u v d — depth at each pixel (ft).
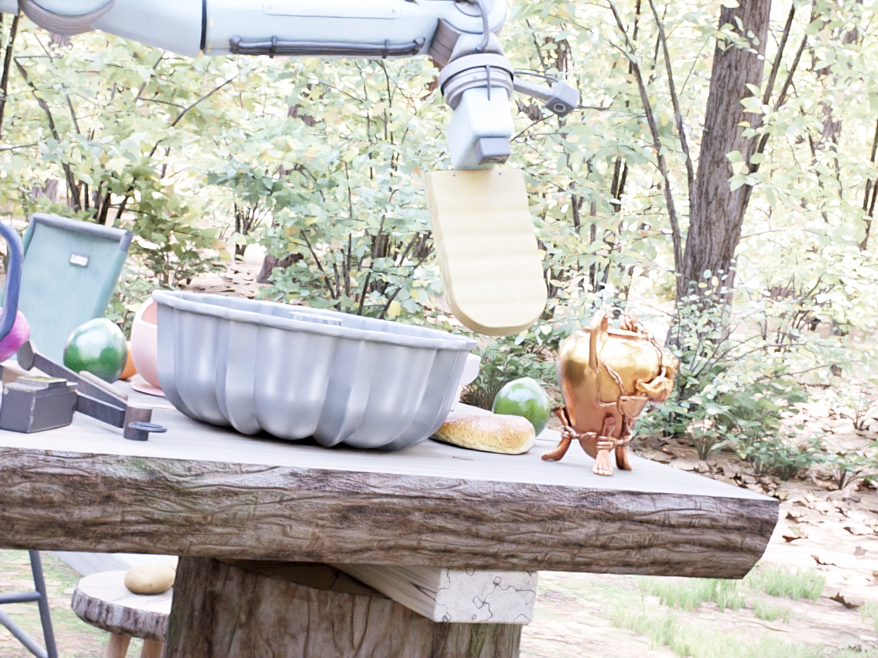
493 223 5.556
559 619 15.521
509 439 5.008
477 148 5.450
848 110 57.216
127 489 4.004
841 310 42.194
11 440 3.959
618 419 4.886
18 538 3.978
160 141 41.958
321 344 4.412
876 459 30.259
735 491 4.946
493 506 4.453
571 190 38.460
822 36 32.329
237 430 4.713
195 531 4.137
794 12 33.748
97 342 5.102
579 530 4.605
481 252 5.505
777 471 28.535
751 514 4.837
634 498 4.656
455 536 4.448
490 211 5.576
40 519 3.950
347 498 4.261
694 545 4.797
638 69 35.560
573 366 4.868
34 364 5.301
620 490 4.638
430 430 4.756
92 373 5.098
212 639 4.949
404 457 4.651
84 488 3.958
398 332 5.134
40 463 3.897
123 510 4.025
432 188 5.564
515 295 5.471
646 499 4.674
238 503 4.142
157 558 14.041
